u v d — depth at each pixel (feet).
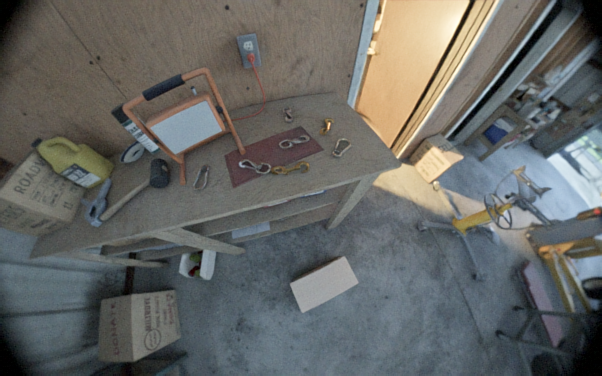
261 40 1.332
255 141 1.532
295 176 1.262
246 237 2.910
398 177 4.775
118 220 1.033
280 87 1.924
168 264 3.278
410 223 3.849
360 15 1.254
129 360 1.146
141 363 1.598
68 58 0.568
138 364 1.567
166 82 0.745
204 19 0.970
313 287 2.578
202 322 2.597
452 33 1.734
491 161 5.204
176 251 2.691
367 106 5.638
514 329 1.616
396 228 3.805
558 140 4.469
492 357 1.455
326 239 3.769
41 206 0.656
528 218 3.309
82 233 0.920
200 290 3.025
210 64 1.372
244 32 1.207
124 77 1.034
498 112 3.811
